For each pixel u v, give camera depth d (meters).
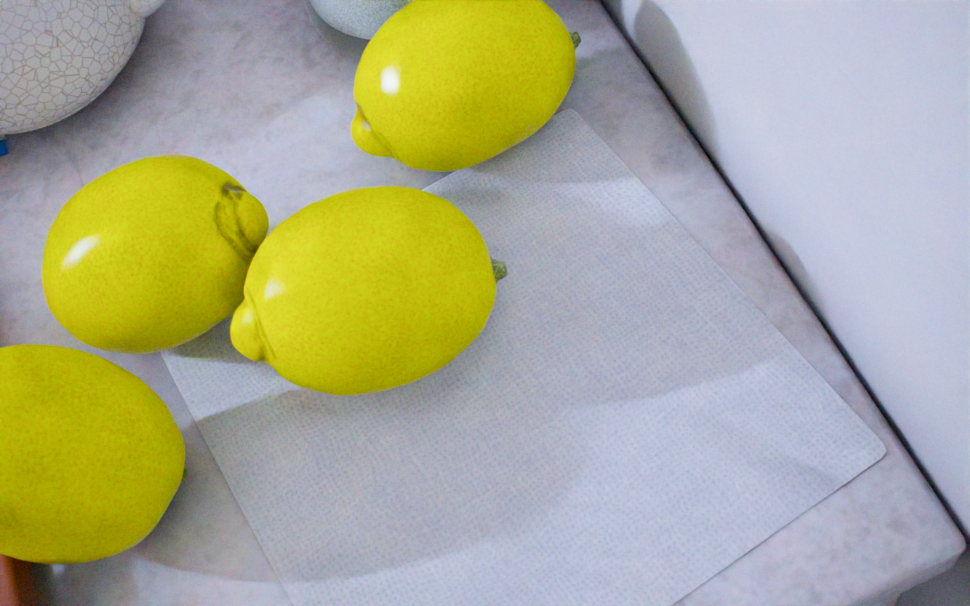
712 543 0.399
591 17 0.540
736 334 0.441
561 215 0.482
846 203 0.380
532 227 0.480
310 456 0.439
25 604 0.409
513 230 0.481
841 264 0.405
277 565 0.418
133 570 0.426
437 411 0.442
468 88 0.445
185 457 0.448
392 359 0.406
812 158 0.391
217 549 0.425
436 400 0.444
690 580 0.393
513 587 0.401
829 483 0.404
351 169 0.512
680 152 0.491
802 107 0.382
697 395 0.430
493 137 0.461
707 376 0.433
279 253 0.403
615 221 0.476
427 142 0.456
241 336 0.414
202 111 0.544
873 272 0.381
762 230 0.470
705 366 0.435
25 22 0.494
